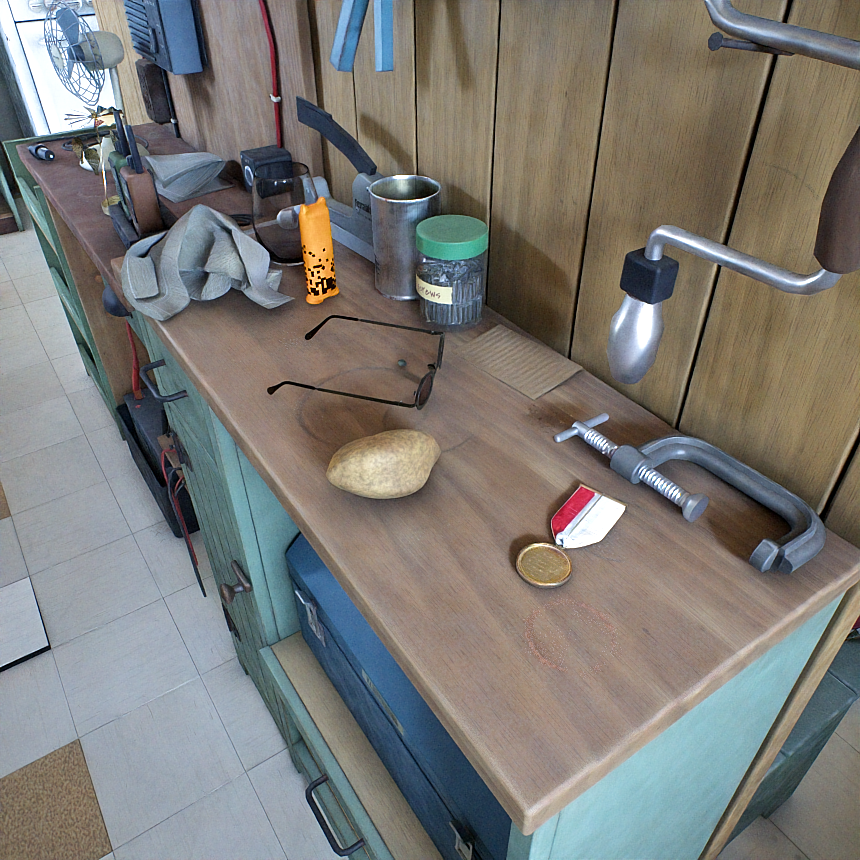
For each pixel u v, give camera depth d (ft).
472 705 1.358
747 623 1.496
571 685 1.389
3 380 7.260
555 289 2.268
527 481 1.844
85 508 5.806
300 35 2.955
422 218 2.428
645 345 1.764
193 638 4.823
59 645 4.795
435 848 2.640
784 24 1.256
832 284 1.341
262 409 2.098
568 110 1.958
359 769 2.873
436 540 1.688
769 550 1.550
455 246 2.231
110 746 4.239
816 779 4.044
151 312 2.531
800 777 3.765
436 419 2.052
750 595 1.553
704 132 1.636
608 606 1.534
